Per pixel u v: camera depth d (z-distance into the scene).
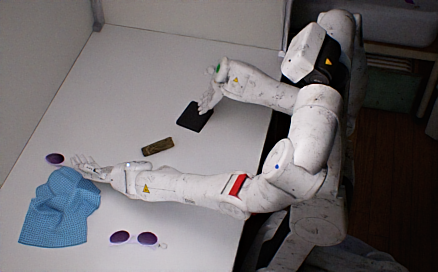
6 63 1.749
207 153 1.937
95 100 2.088
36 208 1.723
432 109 2.816
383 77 2.824
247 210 1.388
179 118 2.012
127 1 2.253
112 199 1.818
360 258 1.991
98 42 2.288
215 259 1.687
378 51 2.737
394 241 2.563
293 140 1.182
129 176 1.651
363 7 2.611
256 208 1.347
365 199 2.703
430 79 2.780
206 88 2.130
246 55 2.245
